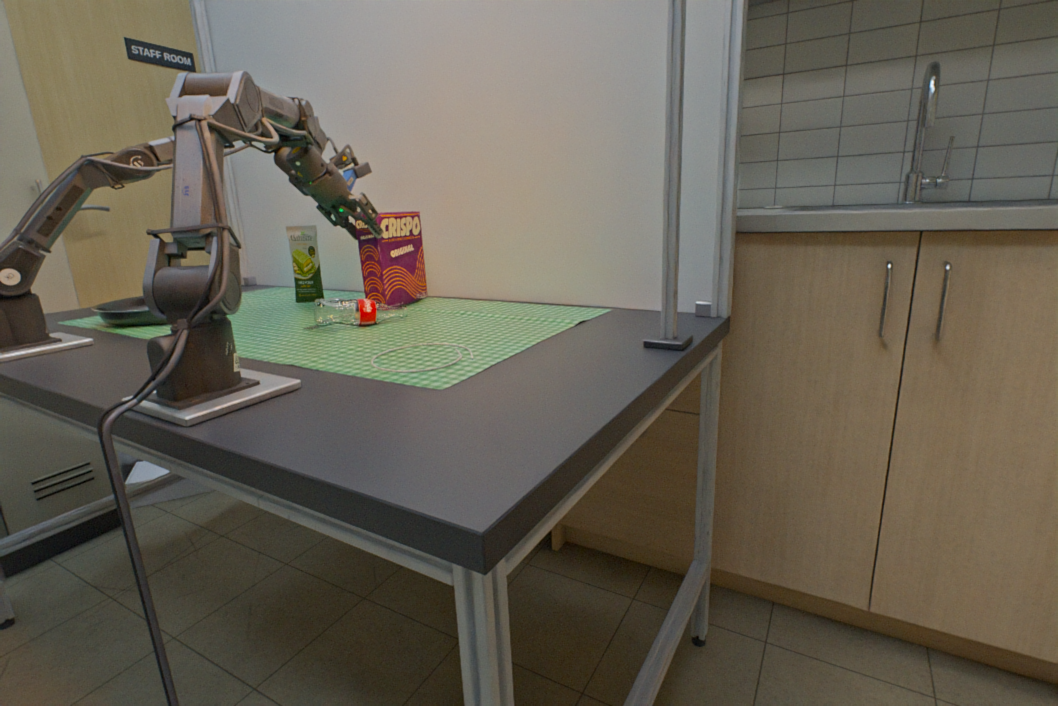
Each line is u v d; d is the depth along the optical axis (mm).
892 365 1019
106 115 1854
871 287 1006
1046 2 1219
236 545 1639
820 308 1056
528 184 1191
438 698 1101
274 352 889
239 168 1692
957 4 1291
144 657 1233
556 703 1079
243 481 527
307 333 1020
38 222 946
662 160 1034
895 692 1074
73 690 1153
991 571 1020
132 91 1921
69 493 1607
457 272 1350
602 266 1148
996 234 901
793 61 1478
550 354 817
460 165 1270
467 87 1212
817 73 1458
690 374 870
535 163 1171
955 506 1023
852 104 1436
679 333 913
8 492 1487
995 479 983
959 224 902
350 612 1347
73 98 1766
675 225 787
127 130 1915
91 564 1576
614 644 1217
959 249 929
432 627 1288
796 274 1062
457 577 415
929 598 1084
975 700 1051
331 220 1173
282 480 491
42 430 1538
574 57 1073
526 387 673
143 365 846
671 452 1283
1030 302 900
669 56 737
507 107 1173
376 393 673
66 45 1739
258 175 1653
